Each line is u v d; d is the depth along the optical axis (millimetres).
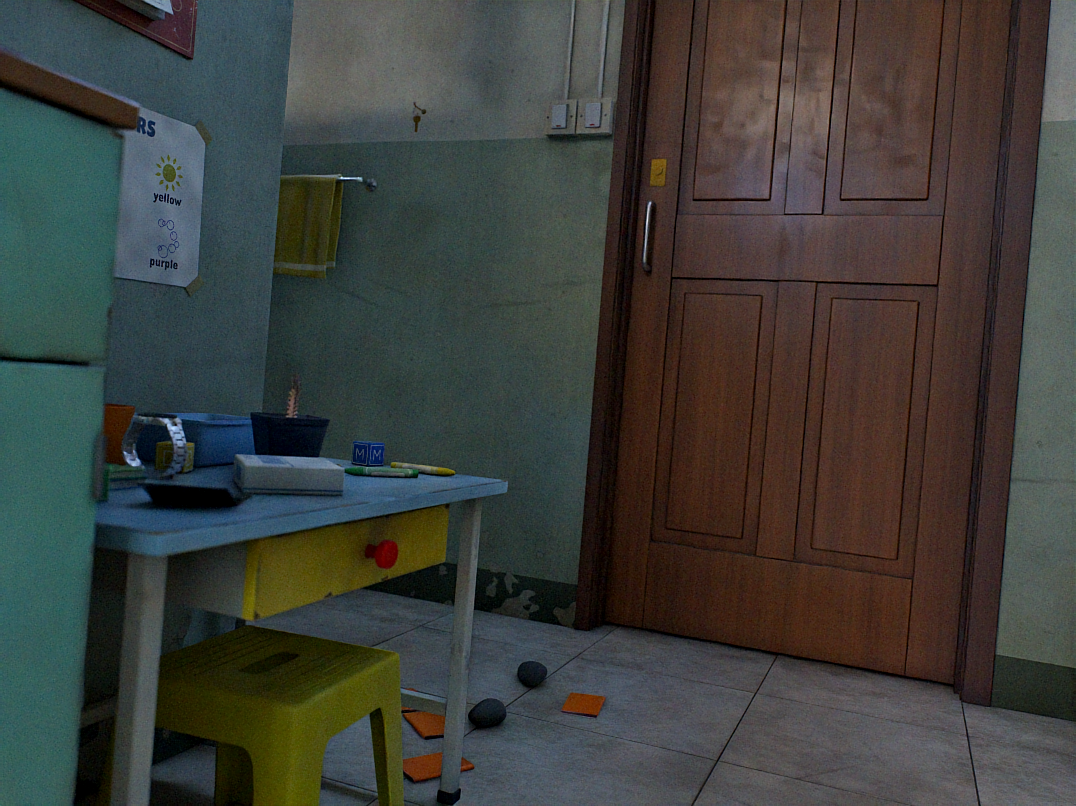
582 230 2299
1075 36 1896
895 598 2080
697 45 2295
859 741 1657
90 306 646
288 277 2638
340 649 1137
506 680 1838
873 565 2110
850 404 2131
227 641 1130
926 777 1516
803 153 2180
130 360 1234
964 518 2030
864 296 2131
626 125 2249
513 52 2383
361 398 2535
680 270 2287
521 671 1823
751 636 2200
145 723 737
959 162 2050
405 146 2500
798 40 2192
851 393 2131
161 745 1342
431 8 2479
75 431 643
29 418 609
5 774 613
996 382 1926
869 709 1841
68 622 650
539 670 1810
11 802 619
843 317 2141
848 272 2135
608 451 2294
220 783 1209
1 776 610
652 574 2296
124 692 732
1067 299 1891
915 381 2085
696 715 1724
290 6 1478
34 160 597
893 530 2089
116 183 659
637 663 2027
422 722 1558
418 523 1104
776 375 2192
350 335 2554
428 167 2471
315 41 2621
